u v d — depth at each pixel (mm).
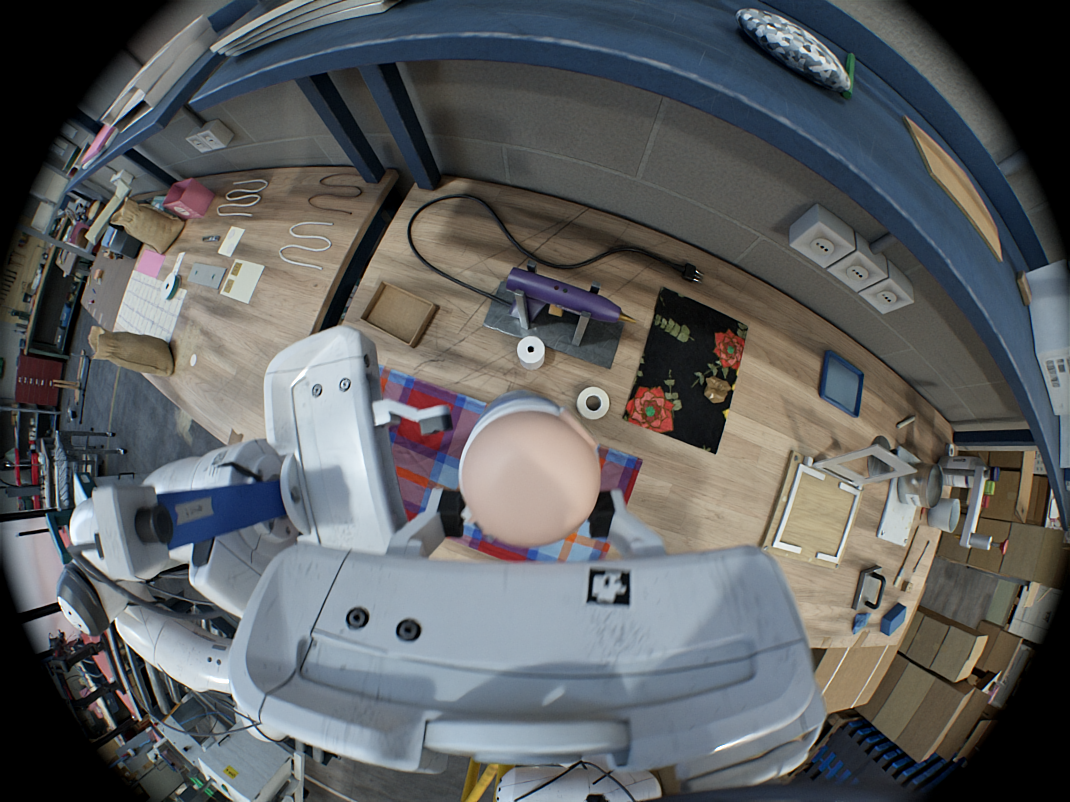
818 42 65
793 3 84
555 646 84
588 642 85
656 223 584
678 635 85
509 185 617
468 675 77
